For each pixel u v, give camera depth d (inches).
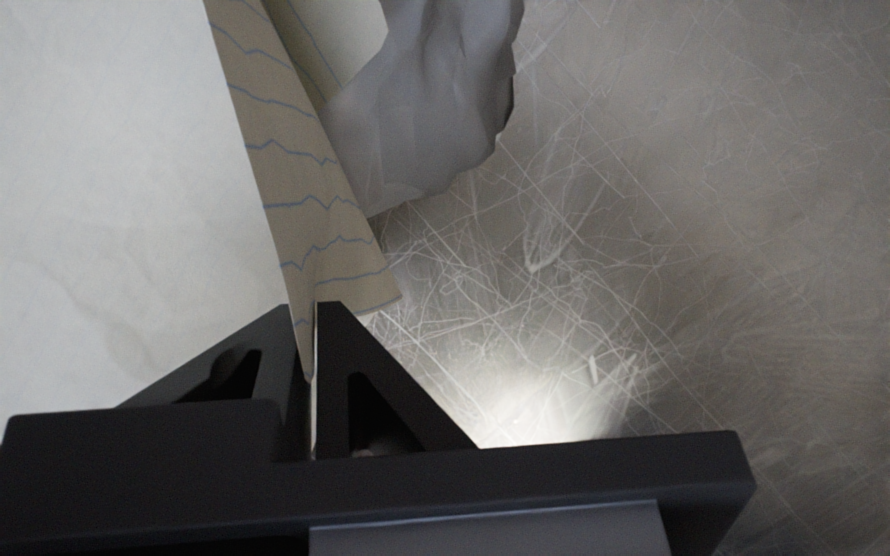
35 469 3.66
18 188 9.08
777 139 12.47
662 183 12.39
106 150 9.21
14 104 8.76
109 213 9.48
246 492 3.62
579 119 11.85
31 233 9.23
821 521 15.09
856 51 12.23
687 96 12.01
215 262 10.03
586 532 3.66
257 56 5.27
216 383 4.81
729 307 13.29
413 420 5.05
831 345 13.86
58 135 9.02
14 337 9.25
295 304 4.78
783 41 11.99
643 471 3.75
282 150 5.24
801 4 11.85
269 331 5.25
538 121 11.76
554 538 3.64
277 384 4.58
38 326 9.34
